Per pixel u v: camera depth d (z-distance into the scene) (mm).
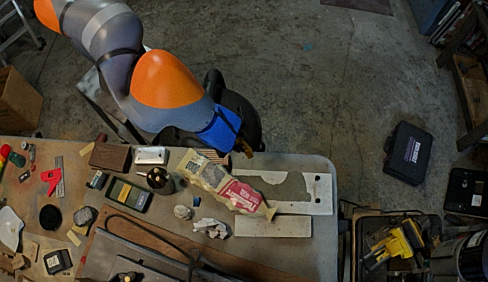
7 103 1676
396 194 1915
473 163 1997
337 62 2313
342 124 2108
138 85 551
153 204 982
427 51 2402
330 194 976
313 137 2068
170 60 552
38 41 2290
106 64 580
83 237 931
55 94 2196
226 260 900
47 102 2169
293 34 2414
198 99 619
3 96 1620
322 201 967
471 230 1694
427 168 1985
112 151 1011
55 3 558
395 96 2206
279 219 945
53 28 594
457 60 2090
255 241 942
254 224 939
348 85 2233
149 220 962
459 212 1752
